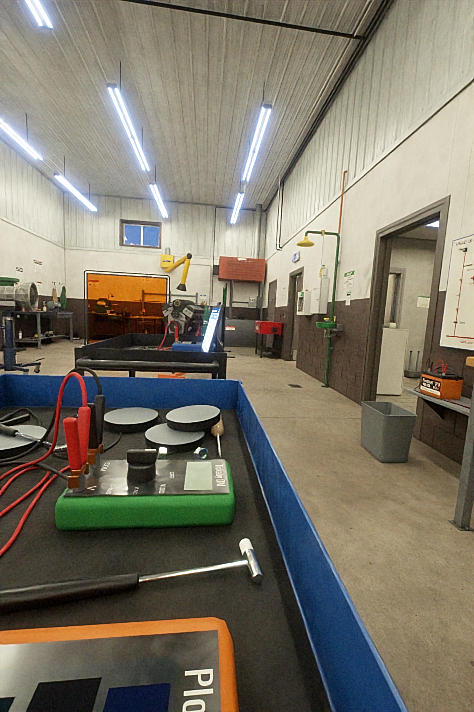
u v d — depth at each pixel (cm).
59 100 543.4
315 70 449.4
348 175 440.9
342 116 467.8
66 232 987.7
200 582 25.3
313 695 18.1
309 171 611.7
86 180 877.1
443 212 259.7
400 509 174.2
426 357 272.7
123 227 1019.5
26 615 21.9
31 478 39.3
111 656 16.6
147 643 17.3
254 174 790.1
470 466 155.8
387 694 12.9
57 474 38.4
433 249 600.8
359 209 405.3
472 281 222.2
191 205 1019.8
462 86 242.1
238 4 360.0
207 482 33.8
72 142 678.6
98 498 30.4
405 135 311.2
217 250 1047.2
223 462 38.6
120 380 68.7
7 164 700.2
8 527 30.5
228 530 31.6
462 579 128.2
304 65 442.1
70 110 567.2
